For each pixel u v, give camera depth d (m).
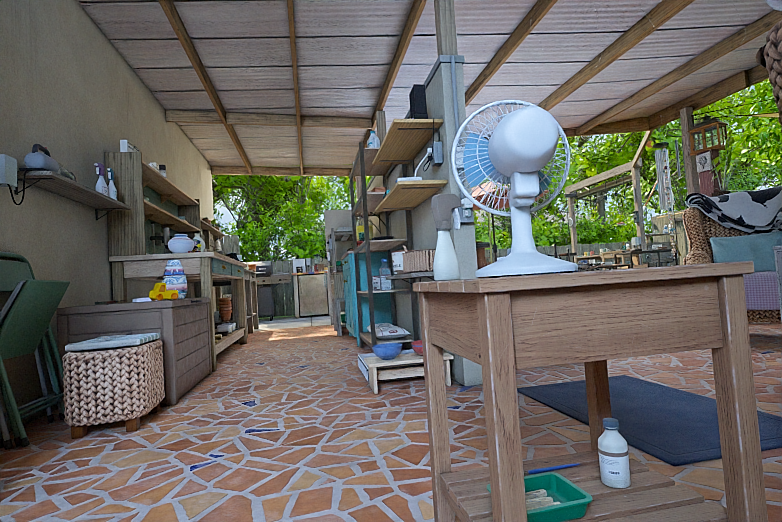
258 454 1.578
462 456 1.440
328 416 1.985
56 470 1.553
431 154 2.434
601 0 3.151
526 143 0.679
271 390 2.586
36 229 2.396
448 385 2.404
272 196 12.587
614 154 13.808
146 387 2.011
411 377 2.648
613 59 3.776
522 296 0.655
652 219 11.108
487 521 0.762
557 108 5.116
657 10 3.229
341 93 4.538
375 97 4.654
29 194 2.353
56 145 2.639
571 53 3.864
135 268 3.303
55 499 1.324
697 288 0.710
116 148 3.489
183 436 1.837
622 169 8.134
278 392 2.518
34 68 2.463
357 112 5.036
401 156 3.086
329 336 5.208
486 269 0.747
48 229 2.507
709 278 0.715
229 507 1.200
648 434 1.507
